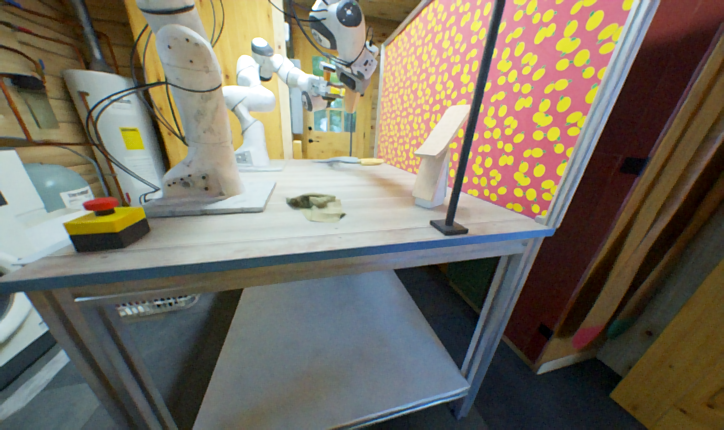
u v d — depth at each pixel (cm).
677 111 54.7
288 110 186.7
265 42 107.8
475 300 123.1
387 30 234.2
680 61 53.2
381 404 65.0
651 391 76.7
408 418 79.7
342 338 85.5
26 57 140.0
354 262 41.4
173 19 45.4
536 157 52.3
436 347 83.1
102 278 29.4
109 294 31.9
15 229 88.8
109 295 31.7
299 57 223.0
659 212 61.9
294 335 86.1
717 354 63.9
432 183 56.0
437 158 55.3
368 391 68.2
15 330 84.5
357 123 263.2
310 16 57.5
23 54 139.3
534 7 51.1
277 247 36.6
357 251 38.0
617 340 97.2
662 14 55.9
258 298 104.4
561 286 80.7
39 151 152.5
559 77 46.9
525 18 53.2
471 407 83.6
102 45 188.9
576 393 89.4
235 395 66.0
